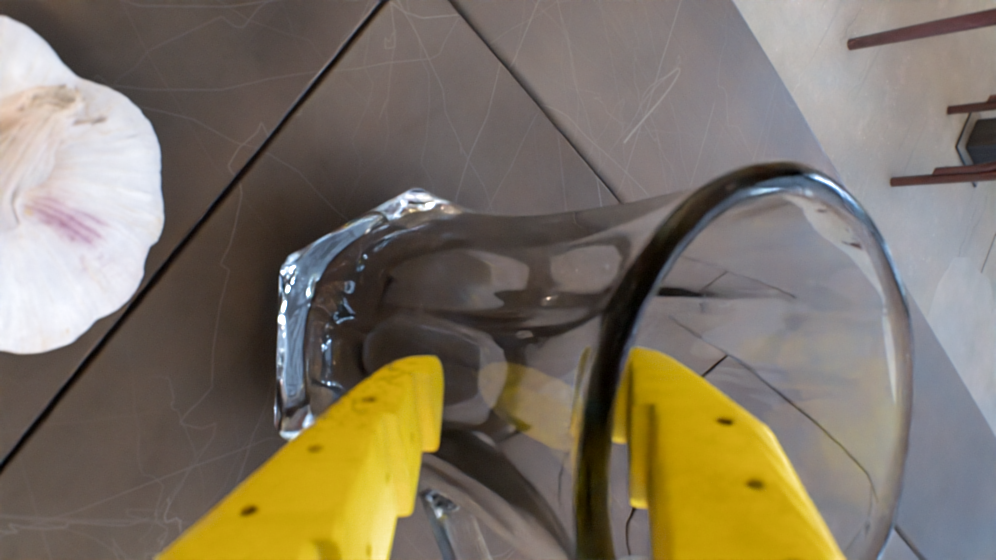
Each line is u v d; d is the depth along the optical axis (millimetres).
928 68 1845
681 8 229
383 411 80
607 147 214
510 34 192
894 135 1764
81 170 103
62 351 137
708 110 238
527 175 198
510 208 195
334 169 167
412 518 183
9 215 94
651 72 222
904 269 1822
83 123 94
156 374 147
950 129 1929
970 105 1863
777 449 71
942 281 1941
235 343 156
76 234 104
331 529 63
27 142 91
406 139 177
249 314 157
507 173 194
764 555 57
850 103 1646
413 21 176
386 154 174
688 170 234
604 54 211
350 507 67
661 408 77
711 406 77
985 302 2101
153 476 148
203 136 150
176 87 147
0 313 103
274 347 161
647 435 80
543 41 198
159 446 148
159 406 148
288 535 63
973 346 2069
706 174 239
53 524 138
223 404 155
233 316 155
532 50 196
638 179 221
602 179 215
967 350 2048
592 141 210
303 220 163
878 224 1740
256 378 159
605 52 211
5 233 95
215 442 154
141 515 147
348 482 69
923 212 1864
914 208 1837
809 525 60
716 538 59
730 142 245
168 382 148
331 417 80
